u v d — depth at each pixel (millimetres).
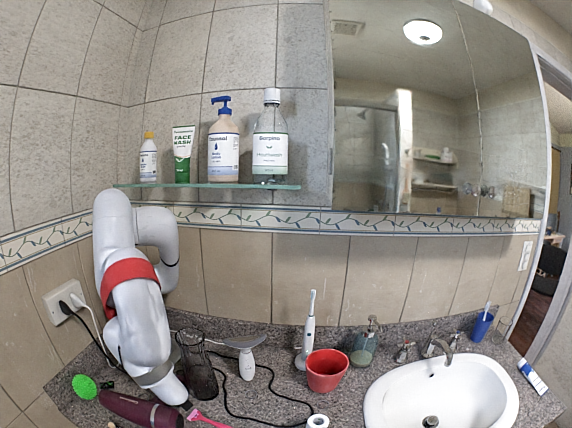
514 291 602
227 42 578
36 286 306
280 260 670
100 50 430
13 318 212
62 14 234
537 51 383
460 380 472
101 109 517
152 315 265
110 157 598
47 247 359
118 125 612
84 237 500
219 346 685
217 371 569
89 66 413
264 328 693
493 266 601
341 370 524
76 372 342
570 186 1871
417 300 650
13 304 223
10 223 246
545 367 537
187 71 604
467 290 626
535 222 545
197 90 612
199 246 689
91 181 525
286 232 654
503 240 581
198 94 614
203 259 695
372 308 669
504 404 246
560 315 596
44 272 340
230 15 558
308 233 648
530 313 1413
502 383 314
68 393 280
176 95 620
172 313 725
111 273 258
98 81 470
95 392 332
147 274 283
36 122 292
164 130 641
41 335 282
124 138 654
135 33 555
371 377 535
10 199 247
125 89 603
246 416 415
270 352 675
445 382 496
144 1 516
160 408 333
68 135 410
